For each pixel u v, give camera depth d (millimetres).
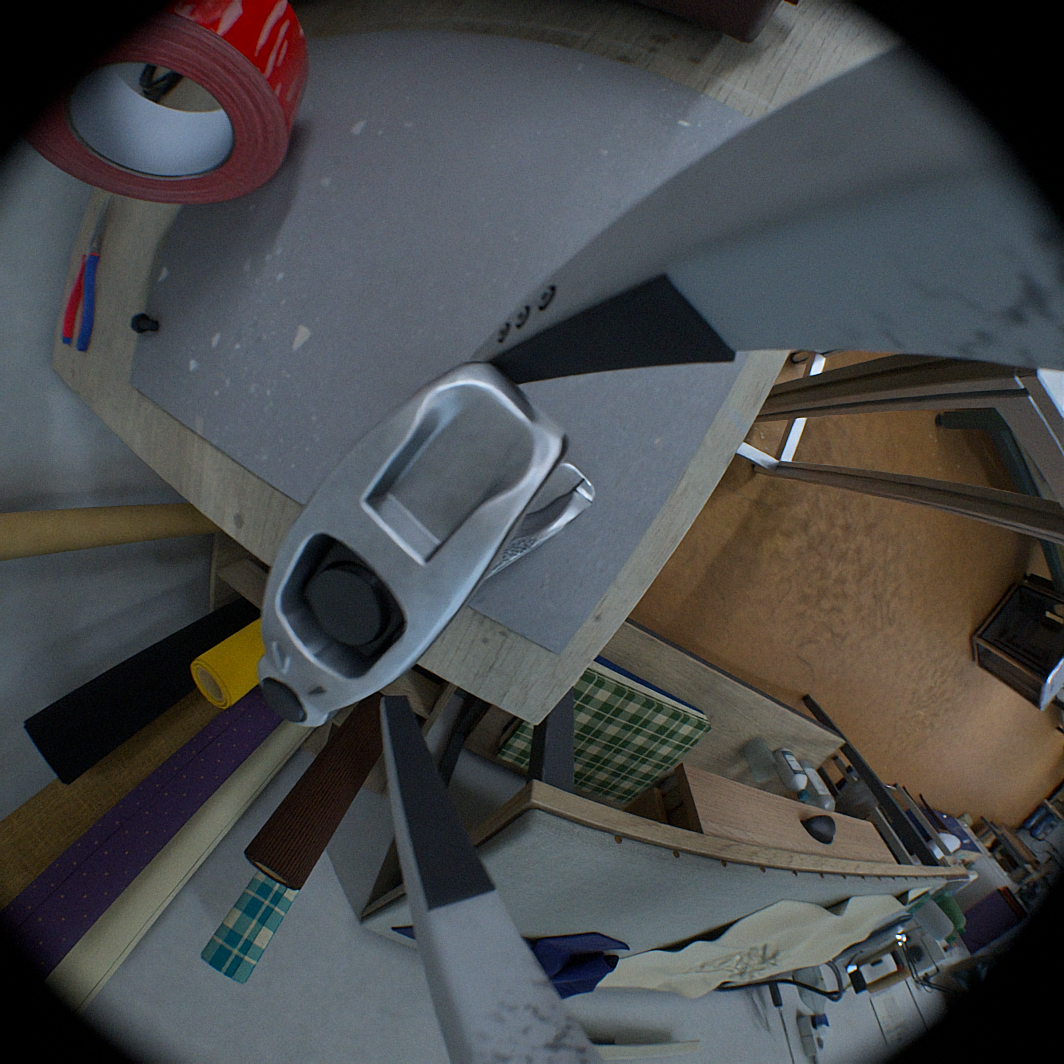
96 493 297
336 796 393
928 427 711
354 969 354
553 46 68
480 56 74
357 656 69
